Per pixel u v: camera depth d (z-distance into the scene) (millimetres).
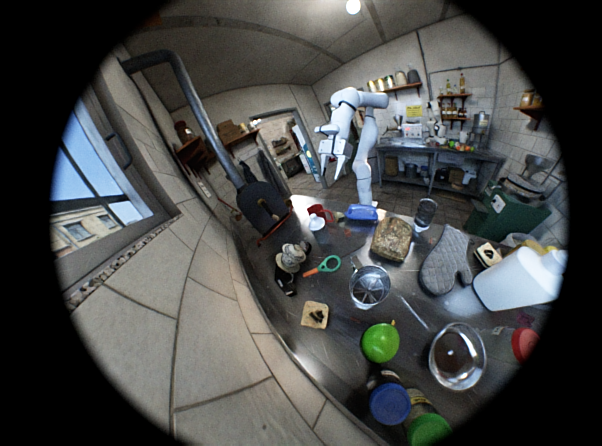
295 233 597
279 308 308
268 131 3943
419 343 81
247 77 676
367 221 455
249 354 82
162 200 162
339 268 360
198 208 384
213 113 782
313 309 246
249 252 621
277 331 185
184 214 232
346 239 442
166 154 217
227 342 77
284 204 711
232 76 527
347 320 217
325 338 193
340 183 2784
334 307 262
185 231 196
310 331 221
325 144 317
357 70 835
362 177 559
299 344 178
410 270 235
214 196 1004
